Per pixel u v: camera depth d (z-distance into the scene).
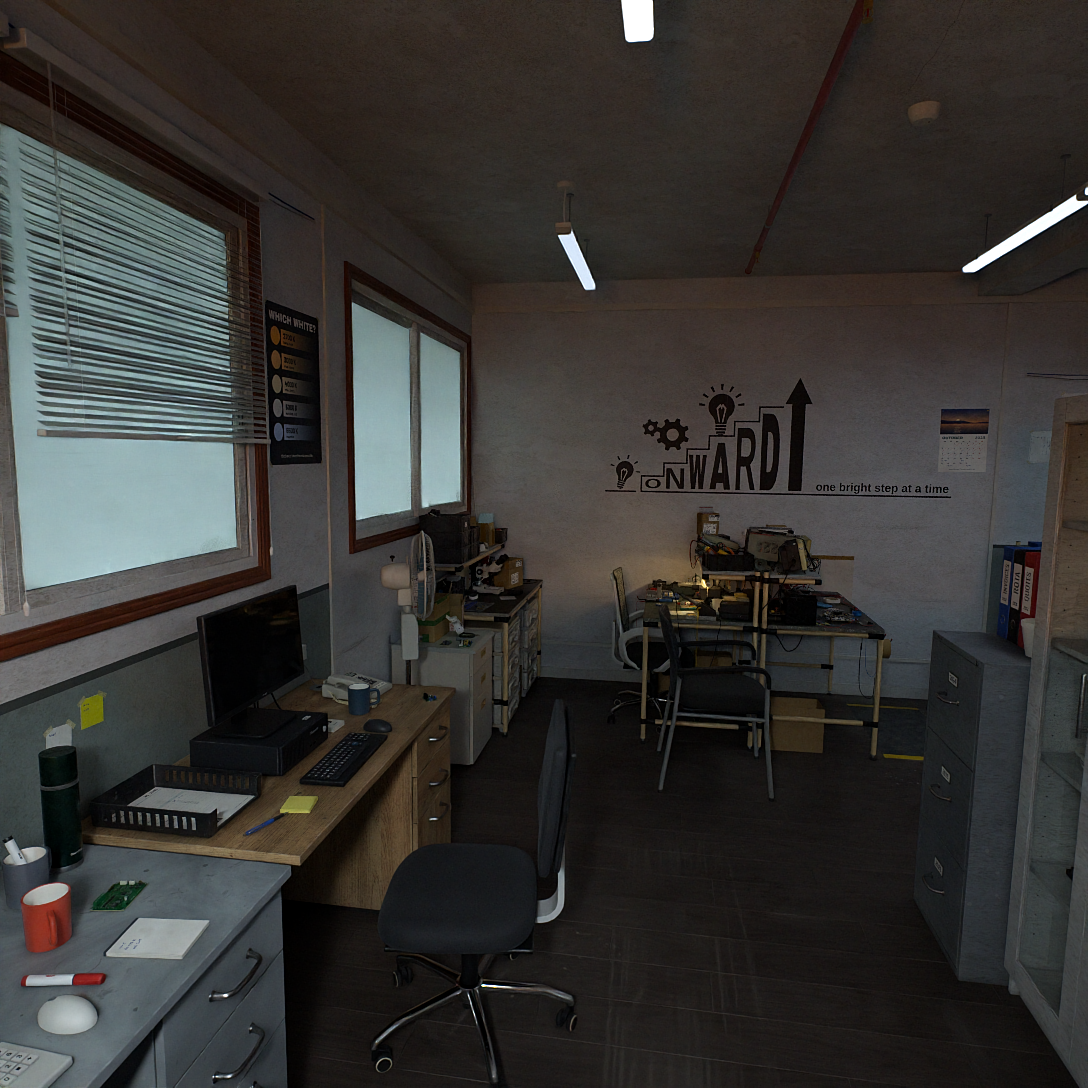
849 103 2.621
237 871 1.675
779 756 4.233
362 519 3.778
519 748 4.305
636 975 2.434
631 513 5.465
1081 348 4.873
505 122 2.802
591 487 5.490
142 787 2.045
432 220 3.989
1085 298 4.811
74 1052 1.167
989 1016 2.272
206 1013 1.430
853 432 5.156
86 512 1.938
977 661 2.347
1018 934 2.290
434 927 1.962
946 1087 2.013
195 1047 1.399
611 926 2.686
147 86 2.074
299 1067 2.054
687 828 3.400
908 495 5.146
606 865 3.085
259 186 2.481
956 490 5.093
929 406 5.060
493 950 1.947
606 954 2.534
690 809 3.584
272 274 2.749
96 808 1.855
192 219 2.327
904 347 5.043
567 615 5.629
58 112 1.775
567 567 5.587
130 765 2.089
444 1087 1.995
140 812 1.835
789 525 5.295
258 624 2.281
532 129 2.860
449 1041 2.151
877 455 5.148
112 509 2.029
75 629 1.860
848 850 3.226
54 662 1.817
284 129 2.801
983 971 2.411
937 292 4.973
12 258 1.699
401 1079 2.019
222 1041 1.486
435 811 2.862
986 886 2.379
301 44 2.283
